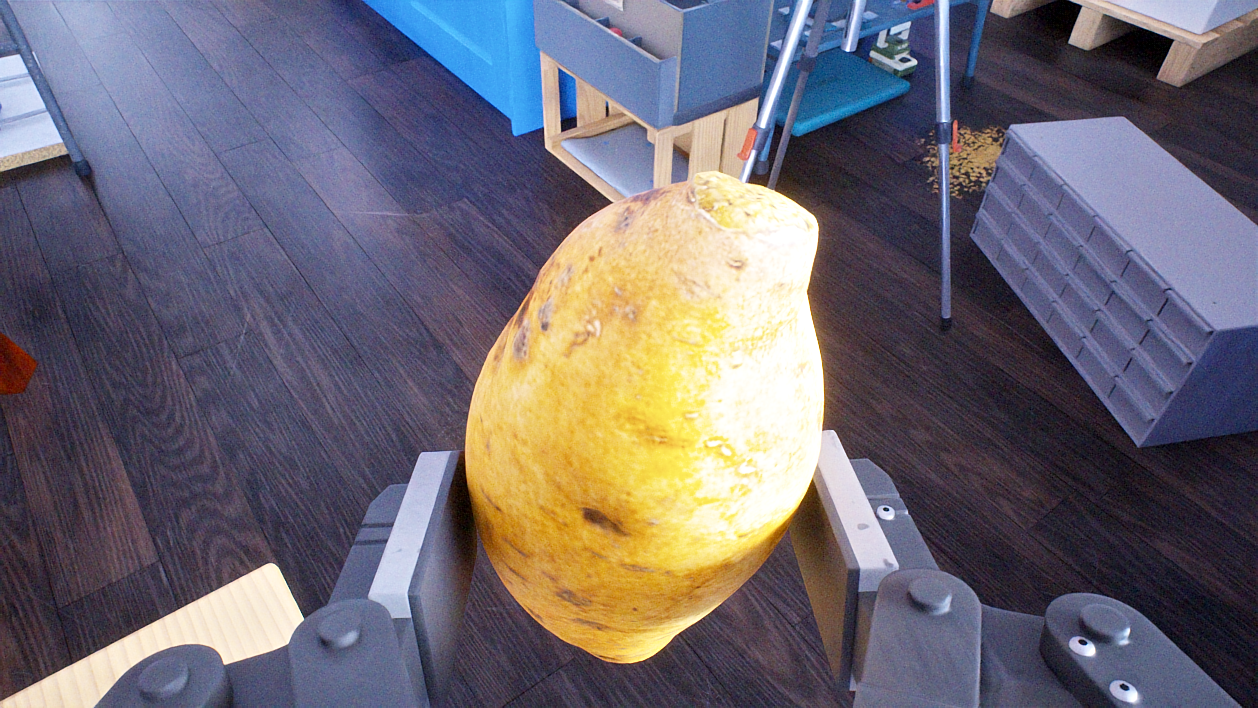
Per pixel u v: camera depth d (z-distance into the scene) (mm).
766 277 94
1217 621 1201
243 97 2233
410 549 117
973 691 90
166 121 2132
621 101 1710
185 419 1421
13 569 1209
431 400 1467
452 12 2152
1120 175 1550
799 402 107
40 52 2391
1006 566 1257
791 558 1257
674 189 101
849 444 1421
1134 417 1440
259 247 1768
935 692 90
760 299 95
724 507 108
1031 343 1616
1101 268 1466
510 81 2024
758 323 97
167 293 1654
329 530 1271
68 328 1574
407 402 1462
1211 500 1356
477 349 1563
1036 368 1566
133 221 1822
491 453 121
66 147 1903
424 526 121
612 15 1693
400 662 97
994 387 1527
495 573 1225
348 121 2157
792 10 1803
